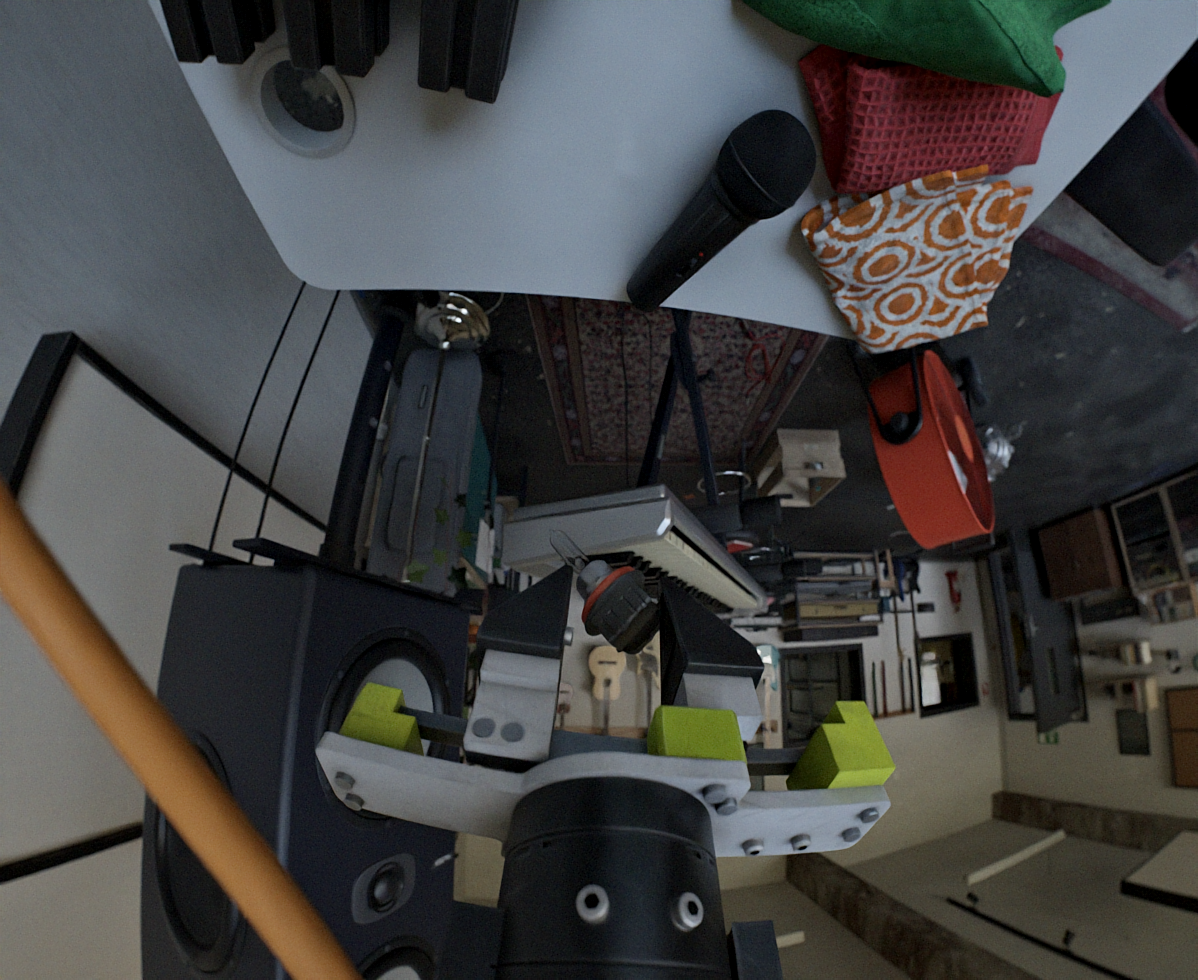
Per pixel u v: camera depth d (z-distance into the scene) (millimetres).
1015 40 106
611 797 85
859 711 115
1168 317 1044
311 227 274
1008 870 2764
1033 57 108
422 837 338
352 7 129
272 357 606
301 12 126
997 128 166
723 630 143
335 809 261
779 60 179
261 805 230
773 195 205
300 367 1090
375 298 1413
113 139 405
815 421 2113
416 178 250
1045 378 1563
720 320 1504
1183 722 2129
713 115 212
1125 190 203
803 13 142
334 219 271
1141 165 181
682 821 85
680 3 160
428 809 103
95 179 396
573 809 84
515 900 73
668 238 271
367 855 278
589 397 1999
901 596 4426
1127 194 205
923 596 4846
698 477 2818
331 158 228
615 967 57
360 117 207
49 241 348
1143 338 1187
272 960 189
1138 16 95
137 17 365
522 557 506
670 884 71
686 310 1177
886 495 3013
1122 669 2882
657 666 4142
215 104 179
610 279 336
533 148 236
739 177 206
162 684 322
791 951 2501
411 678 372
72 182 360
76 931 294
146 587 537
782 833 103
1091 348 1323
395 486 1458
